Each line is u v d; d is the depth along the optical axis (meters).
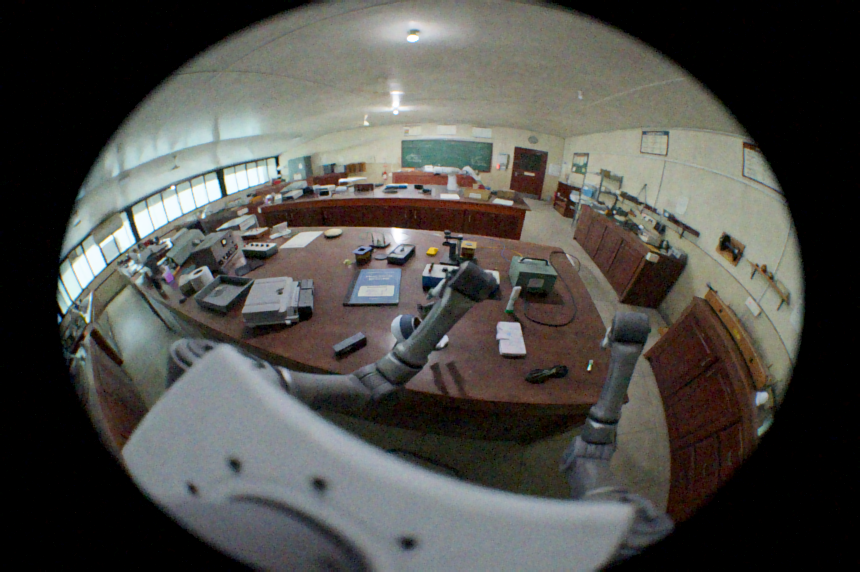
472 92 2.359
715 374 0.619
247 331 0.721
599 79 0.807
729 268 0.896
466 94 2.508
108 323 1.175
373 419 1.113
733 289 0.845
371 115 4.284
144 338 1.387
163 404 0.062
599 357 0.656
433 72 1.555
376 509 0.051
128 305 1.843
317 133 5.950
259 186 7.040
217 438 0.062
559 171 6.076
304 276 1.048
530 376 0.617
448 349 0.709
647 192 2.216
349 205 2.705
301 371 0.718
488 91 2.209
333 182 7.551
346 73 1.351
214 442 0.059
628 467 0.736
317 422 0.091
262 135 3.822
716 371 0.620
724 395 0.450
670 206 1.764
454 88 2.215
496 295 0.947
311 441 0.077
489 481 0.884
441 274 0.952
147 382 0.945
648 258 1.740
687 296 1.589
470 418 0.770
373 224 2.847
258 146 4.654
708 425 0.458
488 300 0.918
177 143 1.360
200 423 0.065
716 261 1.091
